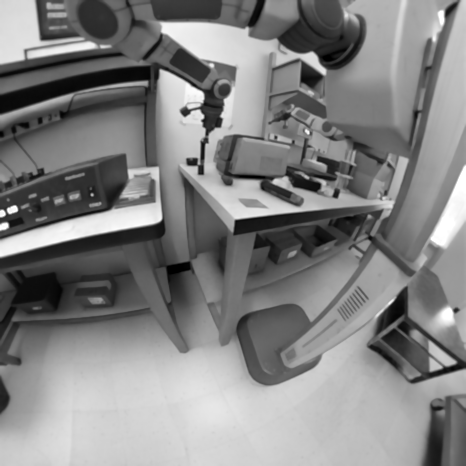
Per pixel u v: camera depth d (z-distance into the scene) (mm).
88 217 226
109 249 267
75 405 258
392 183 1503
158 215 246
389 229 192
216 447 284
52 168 465
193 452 250
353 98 146
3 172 257
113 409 336
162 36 108
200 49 448
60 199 180
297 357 430
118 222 218
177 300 1055
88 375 436
